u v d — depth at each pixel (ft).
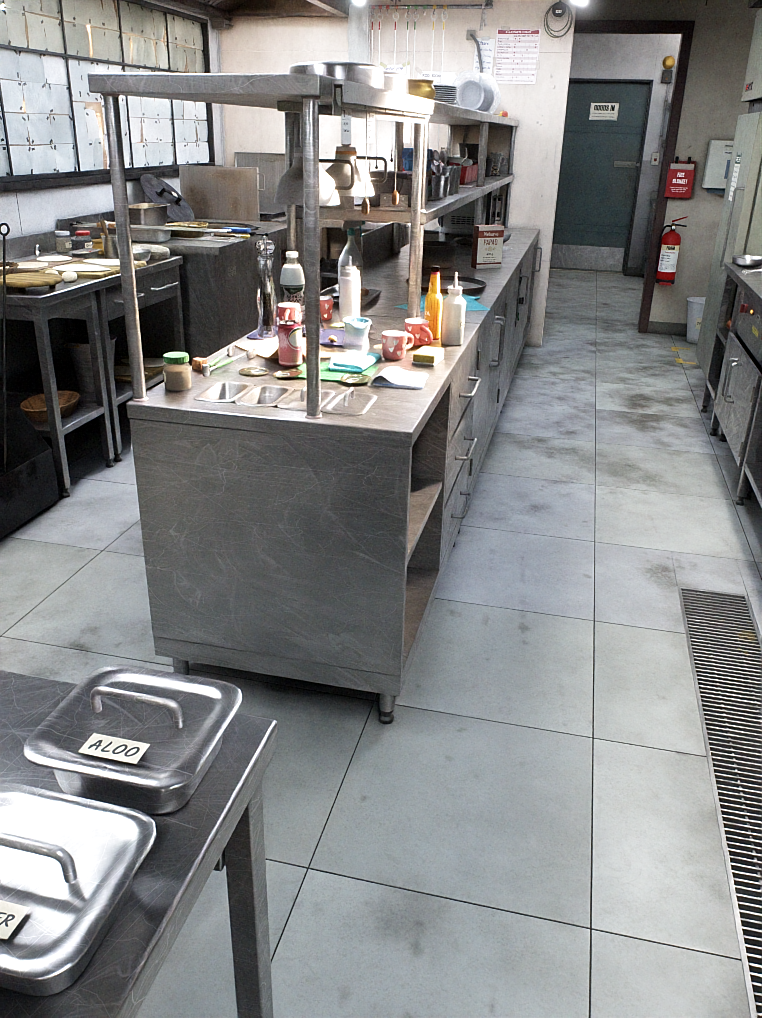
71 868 2.076
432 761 6.872
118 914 2.267
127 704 2.775
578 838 6.149
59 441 11.183
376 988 5.026
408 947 5.288
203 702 2.796
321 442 6.198
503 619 8.915
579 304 25.790
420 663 8.140
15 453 11.180
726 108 19.736
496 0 17.683
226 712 2.730
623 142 29.891
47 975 1.871
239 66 19.449
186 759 2.525
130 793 2.527
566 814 6.366
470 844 6.074
